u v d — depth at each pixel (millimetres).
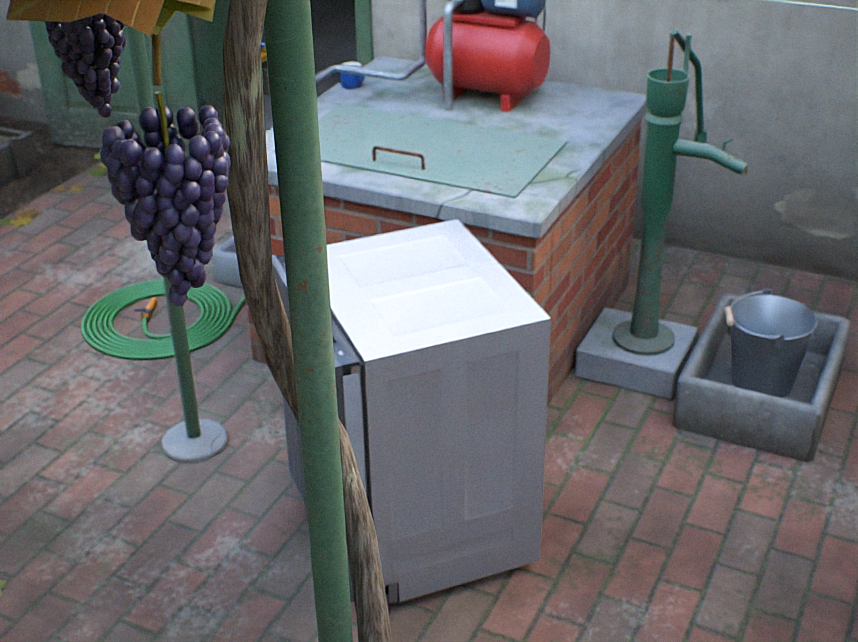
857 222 4628
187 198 888
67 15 783
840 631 3157
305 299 1278
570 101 4313
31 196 5591
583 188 3887
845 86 4401
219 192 920
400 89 4453
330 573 1484
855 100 4409
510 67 4119
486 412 3013
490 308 2989
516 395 3021
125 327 4559
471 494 3132
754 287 4727
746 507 3592
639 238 5093
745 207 4807
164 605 3288
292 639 3171
